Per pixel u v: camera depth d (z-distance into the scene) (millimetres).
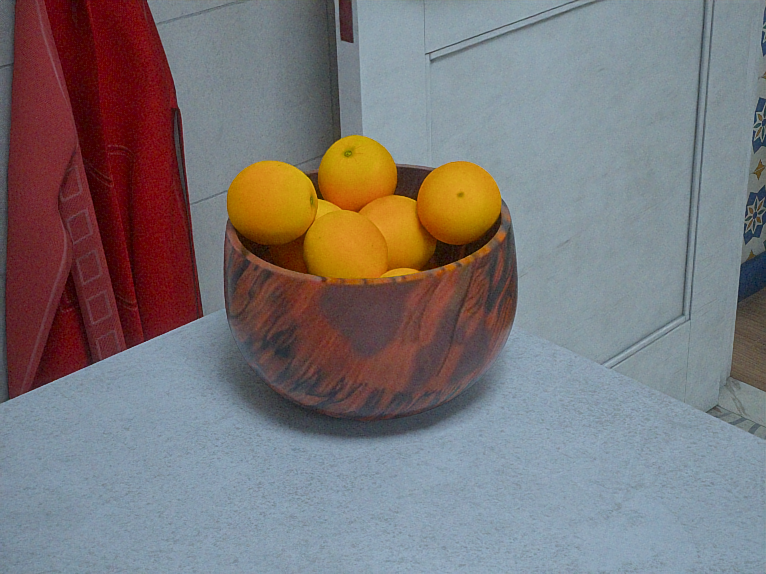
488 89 1870
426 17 1727
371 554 969
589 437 1085
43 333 1681
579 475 1042
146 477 1059
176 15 1773
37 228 1627
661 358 2395
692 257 2368
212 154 1883
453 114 1836
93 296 1736
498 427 1102
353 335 1017
